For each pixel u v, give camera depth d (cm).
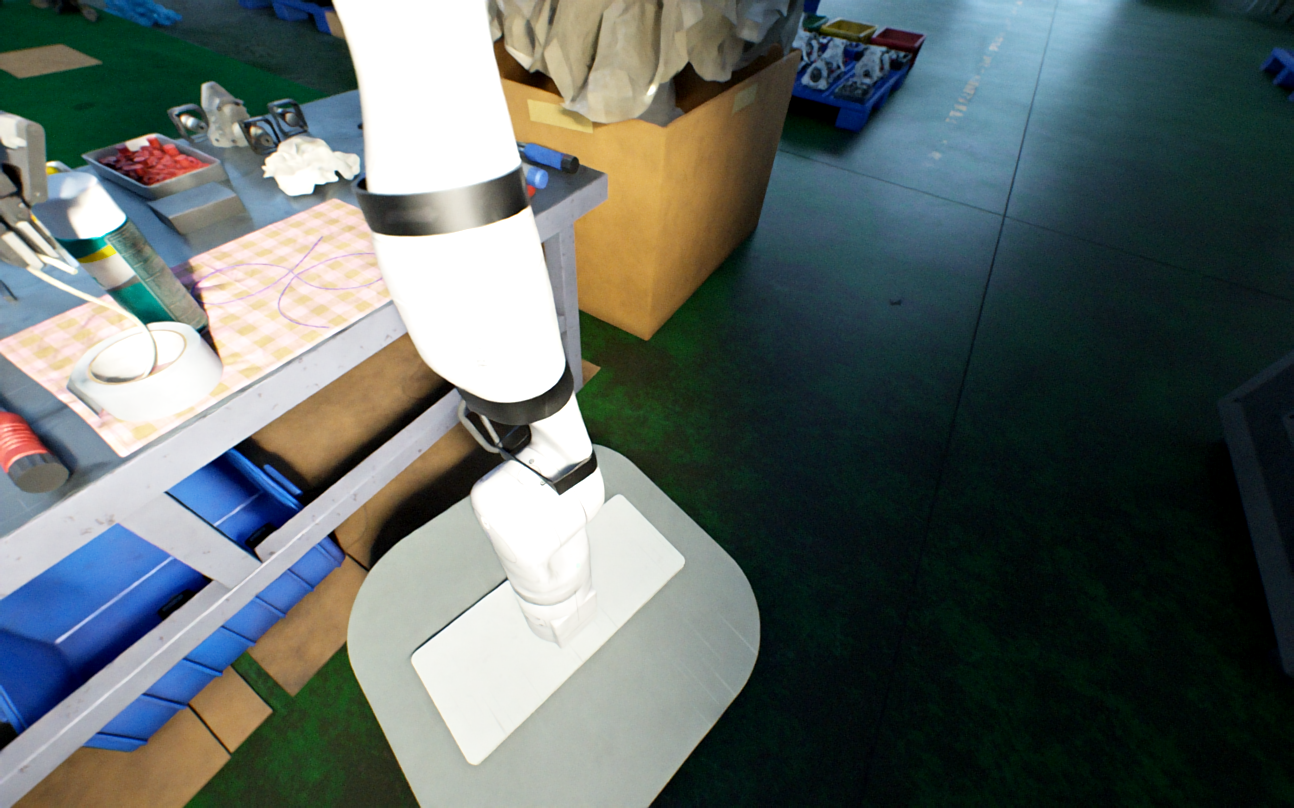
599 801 52.6
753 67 158.8
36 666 75.8
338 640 87.5
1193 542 111.5
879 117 287.3
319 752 77.4
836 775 79.3
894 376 142.1
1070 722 86.2
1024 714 86.6
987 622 96.9
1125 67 401.1
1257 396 121.3
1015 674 90.9
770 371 140.5
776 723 83.5
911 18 481.7
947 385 140.9
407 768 53.5
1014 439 128.8
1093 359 152.4
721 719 83.5
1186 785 81.1
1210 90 369.3
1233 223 221.5
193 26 327.3
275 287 67.4
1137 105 333.0
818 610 96.5
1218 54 454.3
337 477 109.1
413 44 22.2
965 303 168.2
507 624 62.9
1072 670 91.9
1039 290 176.2
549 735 56.2
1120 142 282.9
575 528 41.7
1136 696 89.6
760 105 139.9
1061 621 97.9
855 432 127.3
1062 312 168.0
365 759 77.1
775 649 91.3
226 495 99.0
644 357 141.3
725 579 69.5
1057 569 105.2
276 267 70.5
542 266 28.8
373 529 101.6
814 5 380.6
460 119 23.3
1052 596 101.2
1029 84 351.6
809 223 198.8
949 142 267.3
